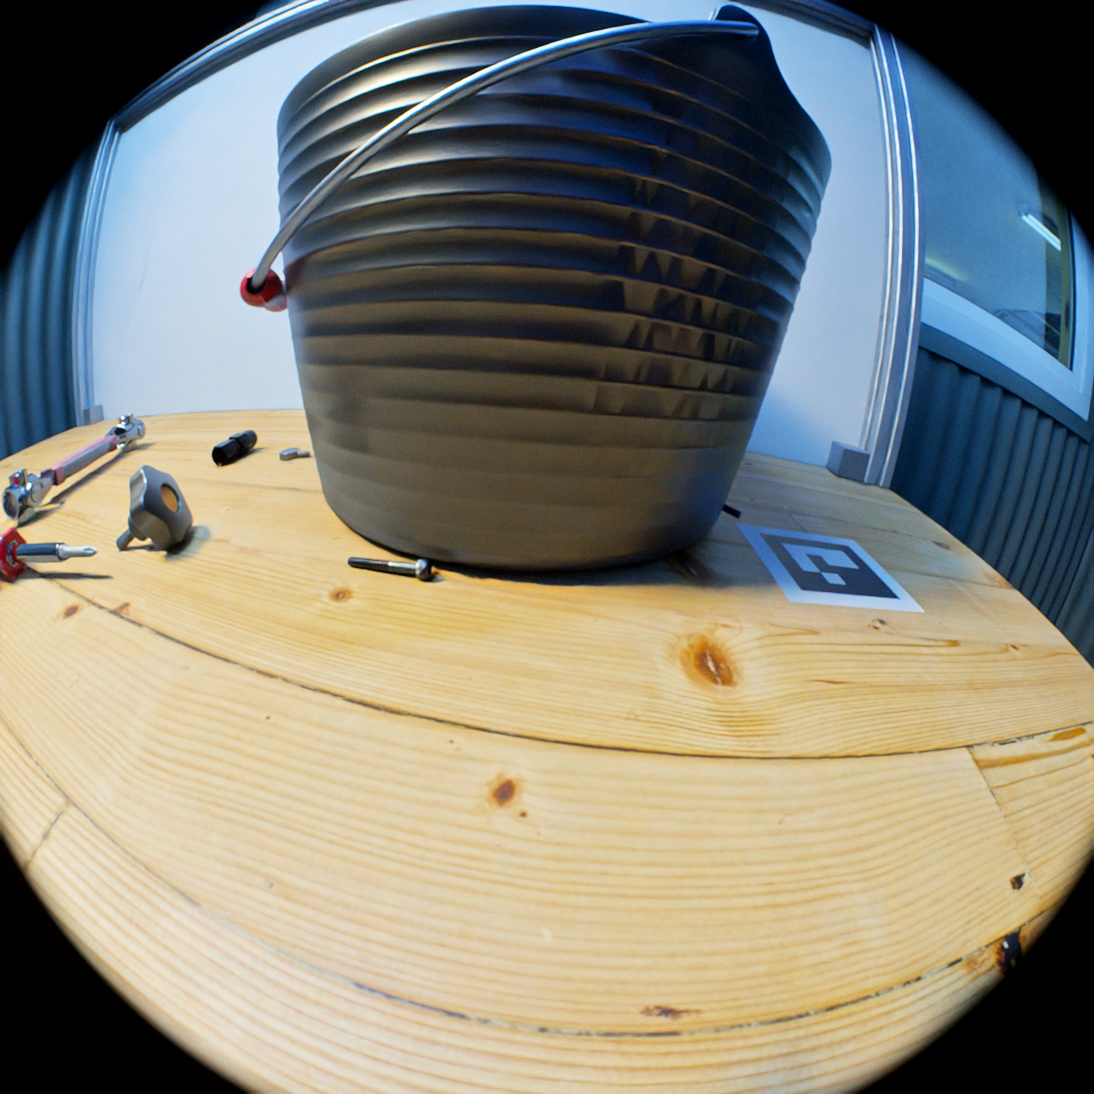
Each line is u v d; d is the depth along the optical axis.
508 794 0.106
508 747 0.120
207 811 0.081
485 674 0.146
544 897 0.081
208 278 0.474
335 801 0.095
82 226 0.372
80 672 0.103
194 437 0.417
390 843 0.088
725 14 0.068
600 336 0.142
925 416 0.647
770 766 0.116
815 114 0.306
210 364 0.535
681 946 0.069
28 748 0.065
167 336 0.517
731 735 0.128
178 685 0.115
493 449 0.164
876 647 0.172
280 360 0.526
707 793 0.108
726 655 0.165
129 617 0.138
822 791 0.106
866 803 0.100
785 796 0.106
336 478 0.204
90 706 0.093
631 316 0.139
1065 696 0.125
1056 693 0.129
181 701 0.110
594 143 0.102
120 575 0.163
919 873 0.074
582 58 0.082
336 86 0.093
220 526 0.222
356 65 0.086
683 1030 0.051
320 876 0.076
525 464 0.167
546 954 0.068
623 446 0.169
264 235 0.447
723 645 0.170
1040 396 0.540
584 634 0.171
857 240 0.377
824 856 0.086
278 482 0.292
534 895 0.081
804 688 0.148
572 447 0.165
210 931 0.053
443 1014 0.053
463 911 0.075
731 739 0.126
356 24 0.280
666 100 0.093
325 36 0.286
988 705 0.131
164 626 0.139
